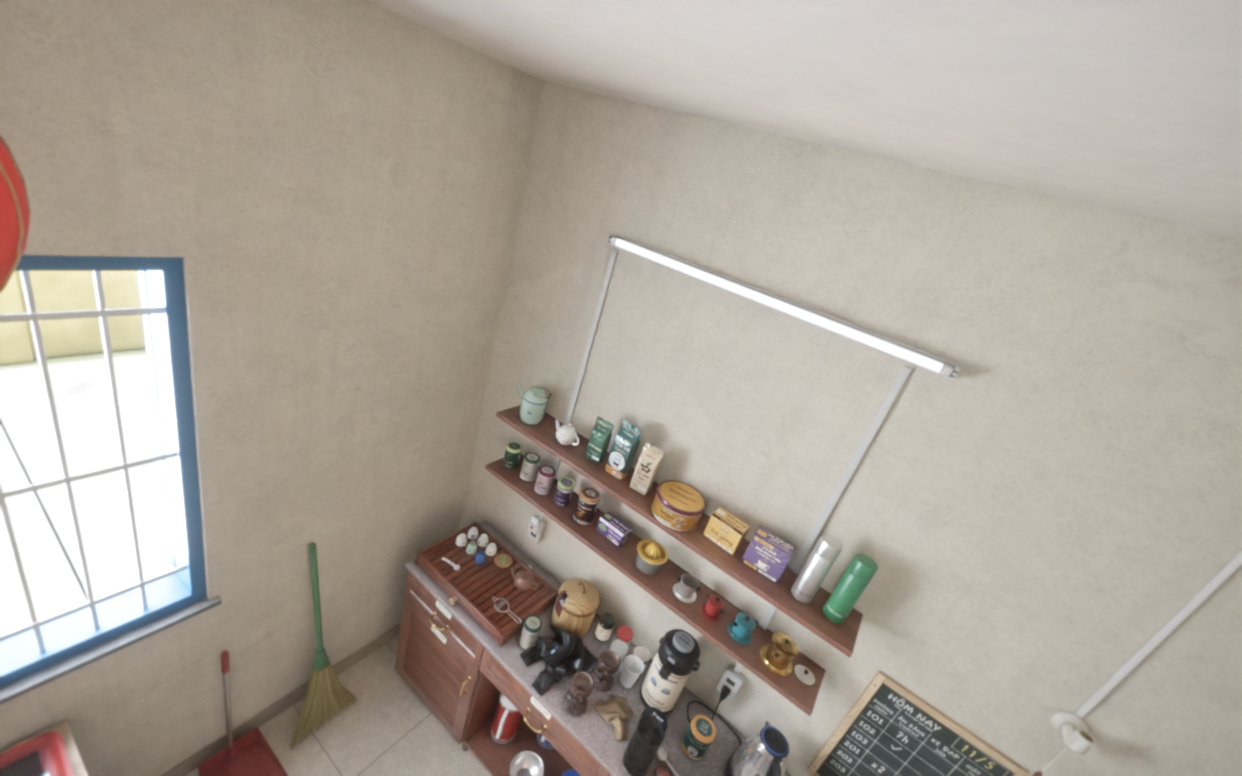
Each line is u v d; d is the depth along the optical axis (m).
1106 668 1.337
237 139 1.305
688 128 1.705
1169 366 1.166
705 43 0.842
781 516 1.778
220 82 1.229
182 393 1.483
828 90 0.900
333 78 1.416
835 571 1.704
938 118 0.867
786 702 1.907
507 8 1.010
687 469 1.962
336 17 1.359
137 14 1.074
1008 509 1.394
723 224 1.699
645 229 1.869
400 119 1.616
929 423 1.464
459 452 2.618
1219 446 1.145
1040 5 0.437
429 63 1.610
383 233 1.742
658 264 1.866
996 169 1.124
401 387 2.112
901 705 1.651
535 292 2.239
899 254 1.427
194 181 1.273
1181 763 1.287
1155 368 1.179
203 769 2.098
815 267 1.560
